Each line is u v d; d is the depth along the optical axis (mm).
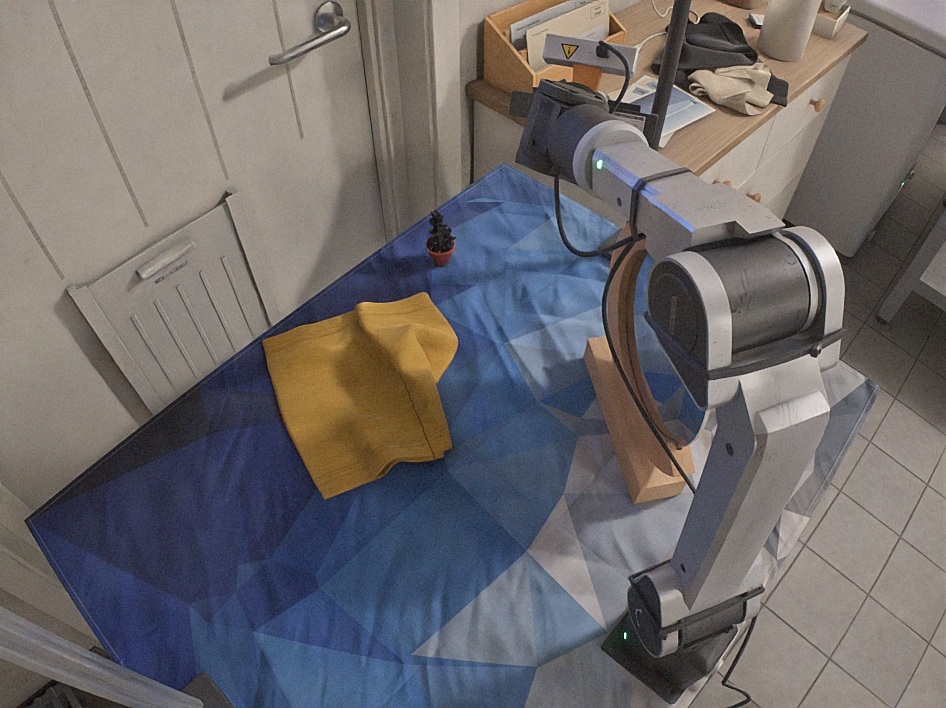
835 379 784
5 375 896
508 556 657
